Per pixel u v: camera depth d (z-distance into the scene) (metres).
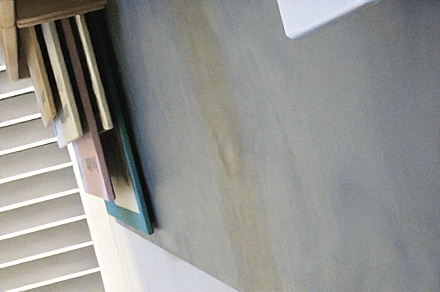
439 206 0.142
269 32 0.204
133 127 0.476
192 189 0.352
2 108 1.109
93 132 0.481
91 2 0.442
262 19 0.207
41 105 0.628
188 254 0.404
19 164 1.107
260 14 0.207
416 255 0.155
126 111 0.487
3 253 1.106
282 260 0.245
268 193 0.241
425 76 0.135
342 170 0.181
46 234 1.115
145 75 0.392
